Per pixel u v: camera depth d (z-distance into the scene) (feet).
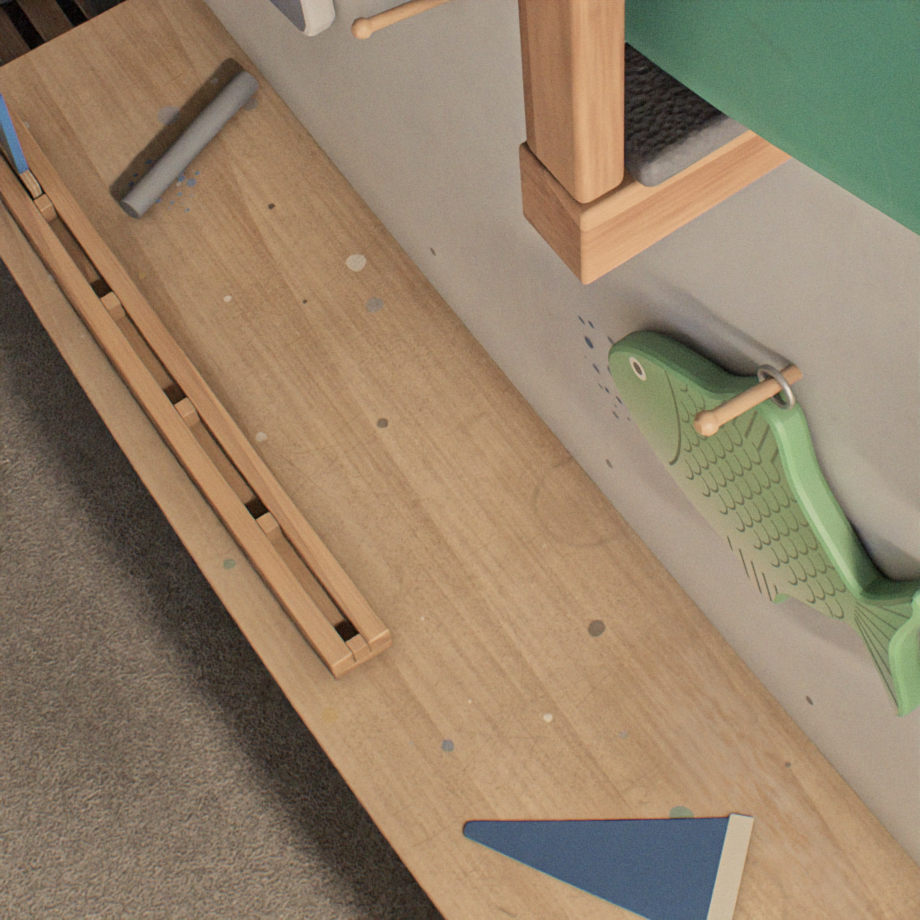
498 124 4.165
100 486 6.454
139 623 6.120
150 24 6.057
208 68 5.929
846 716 4.140
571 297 4.332
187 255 5.485
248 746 5.832
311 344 5.277
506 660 4.657
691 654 4.642
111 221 5.573
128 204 5.517
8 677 6.001
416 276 5.406
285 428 5.111
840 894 4.214
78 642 6.079
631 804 4.396
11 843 5.626
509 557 4.840
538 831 4.354
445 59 4.257
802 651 4.177
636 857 4.299
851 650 3.893
